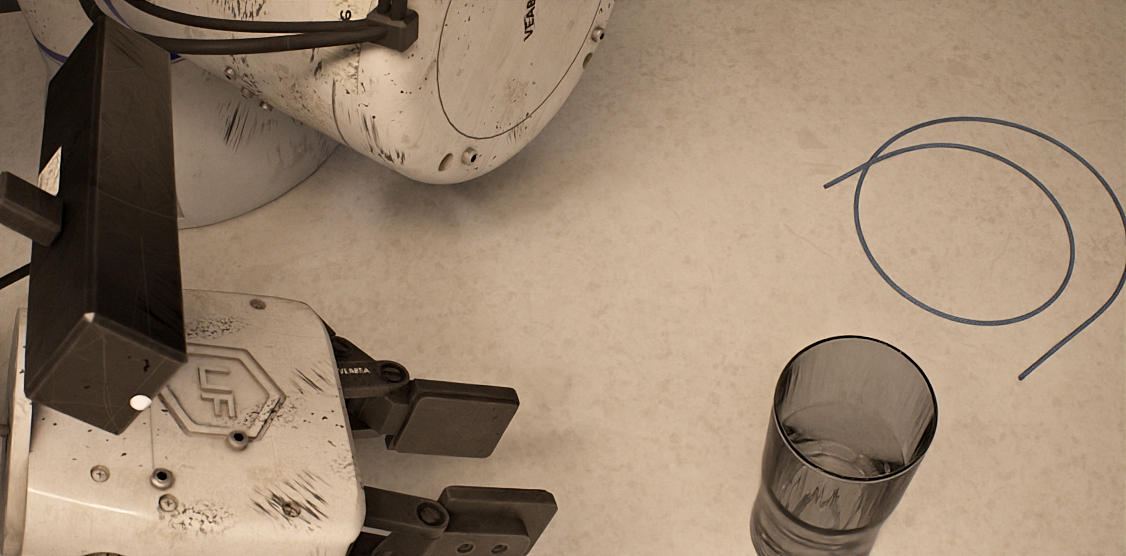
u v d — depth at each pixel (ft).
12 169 2.177
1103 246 1.949
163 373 0.763
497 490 1.195
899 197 2.032
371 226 2.041
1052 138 2.093
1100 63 2.228
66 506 0.922
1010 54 2.246
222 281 1.984
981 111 2.152
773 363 1.842
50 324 0.752
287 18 1.284
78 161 0.848
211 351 1.112
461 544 1.178
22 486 0.931
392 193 2.084
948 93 2.182
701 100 2.189
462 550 1.192
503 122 1.493
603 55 2.272
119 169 0.846
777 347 1.859
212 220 2.044
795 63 2.241
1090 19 2.310
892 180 2.056
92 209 0.789
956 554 1.629
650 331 1.888
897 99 2.176
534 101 1.537
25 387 0.741
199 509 0.971
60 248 0.797
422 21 1.232
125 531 0.942
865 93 2.187
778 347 1.859
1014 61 2.233
